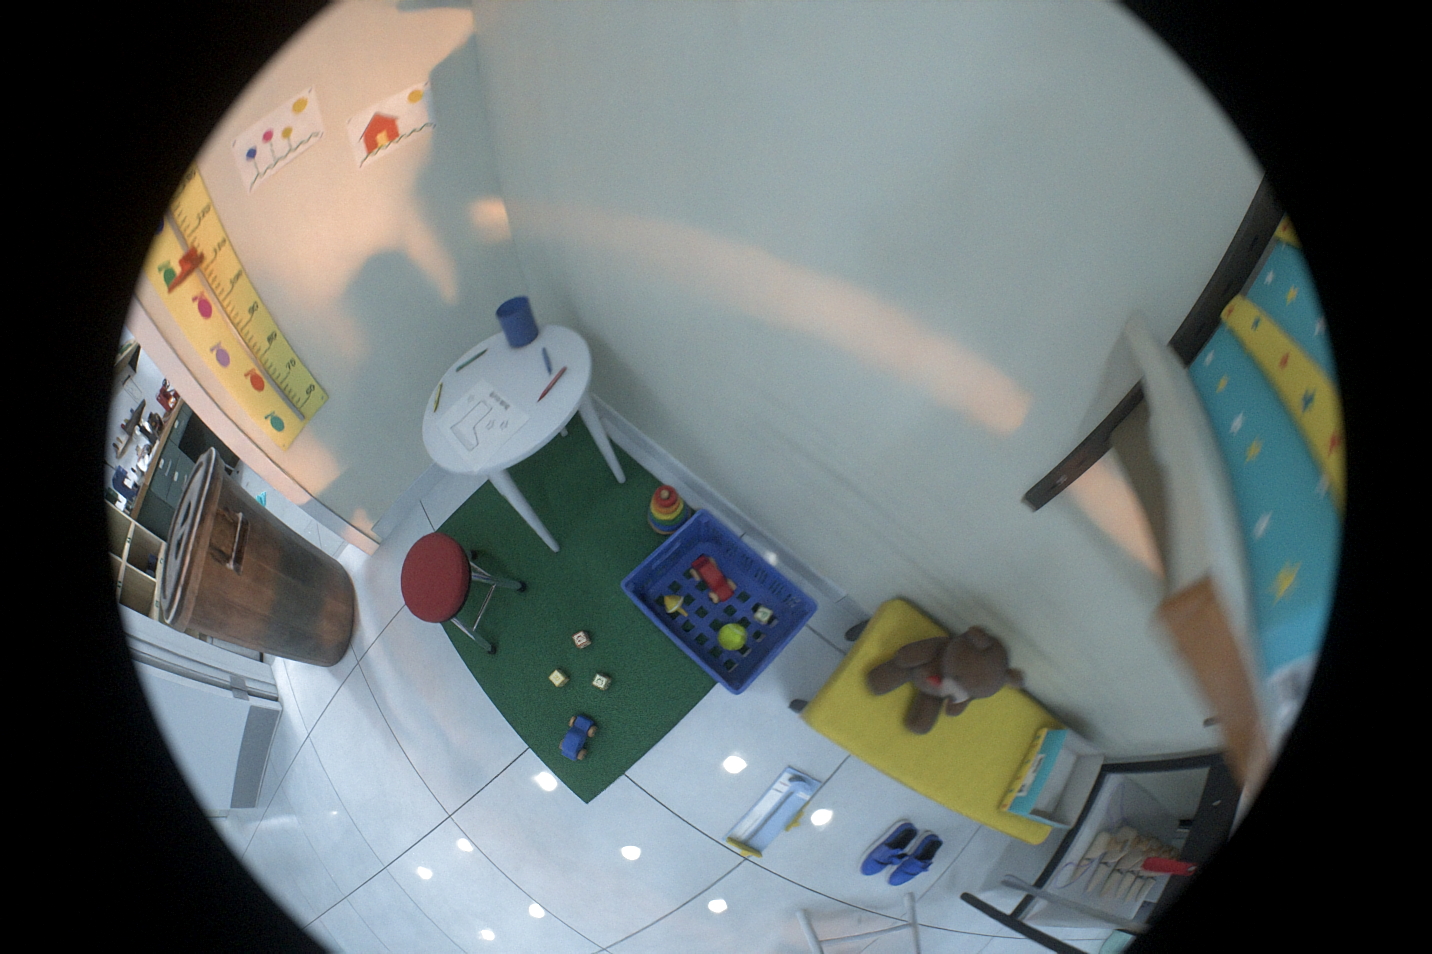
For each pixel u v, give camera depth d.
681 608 0.880
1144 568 0.228
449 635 0.804
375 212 0.395
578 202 0.519
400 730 0.616
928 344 0.333
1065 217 0.142
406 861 0.333
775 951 0.357
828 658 0.856
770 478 0.752
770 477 0.749
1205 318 0.072
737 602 0.909
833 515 0.682
